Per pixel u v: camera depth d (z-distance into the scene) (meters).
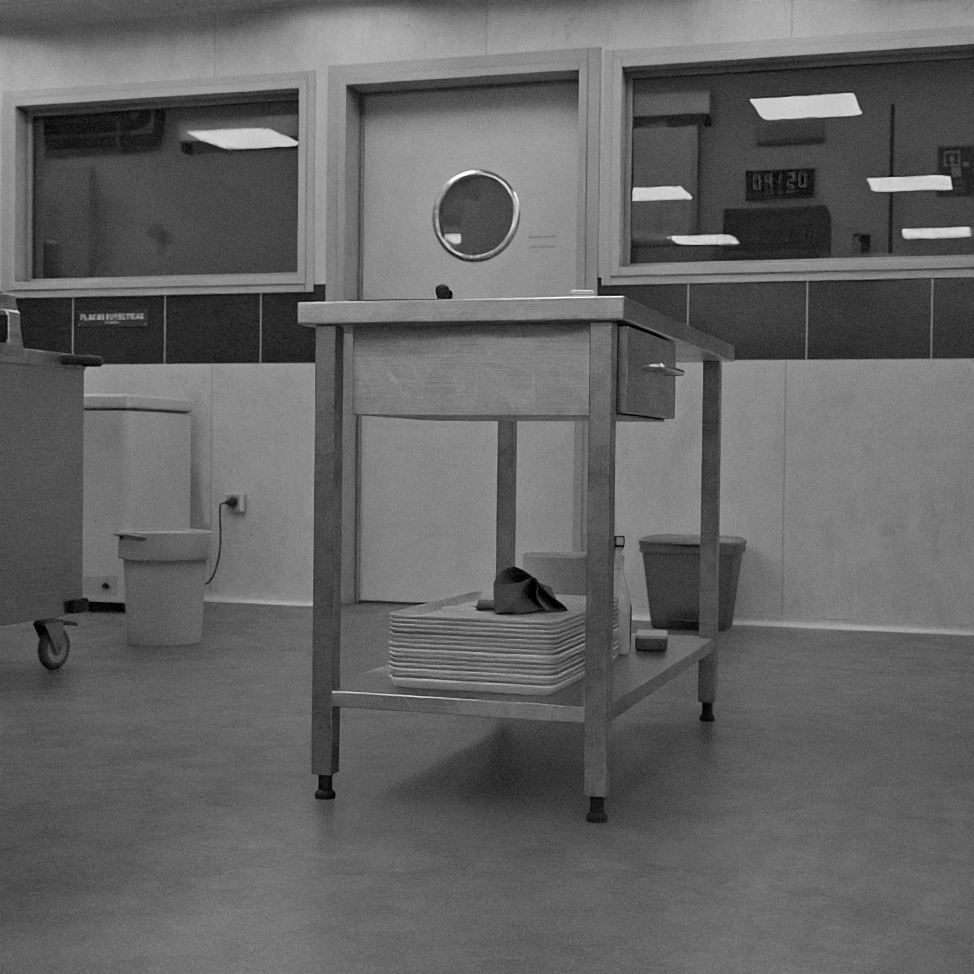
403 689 2.879
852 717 3.853
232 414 6.640
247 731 3.557
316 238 6.509
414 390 2.843
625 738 3.527
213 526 6.677
